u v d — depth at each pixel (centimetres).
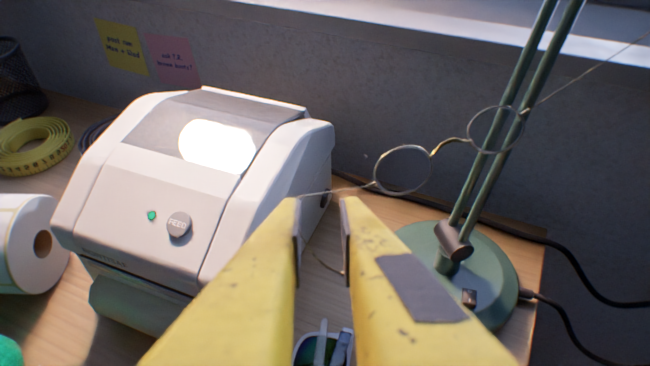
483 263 42.2
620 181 46.2
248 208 33.7
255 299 8.4
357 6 46.2
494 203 54.8
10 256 38.6
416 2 46.4
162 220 35.0
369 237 11.0
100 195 36.9
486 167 52.0
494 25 42.1
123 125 40.6
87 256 38.6
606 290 56.1
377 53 48.6
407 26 42.5
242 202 34.0
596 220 50.3
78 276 45.7
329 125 44.2
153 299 37.5
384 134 55.2
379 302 8.3
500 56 40.4
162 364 6.7
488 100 46.6
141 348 39.9
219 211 34.1
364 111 54.2
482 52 40.9
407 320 7.7
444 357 6.7
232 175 35.5
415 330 7.4
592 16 42.9
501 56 40.4
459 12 44.4
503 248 46.4
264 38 53.5
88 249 36.7
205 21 55.6
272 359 7.1
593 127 43.8
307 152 40.3
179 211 34.5
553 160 47.9
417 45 43.1
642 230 48.7
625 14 43.0
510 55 40.0
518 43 39.5
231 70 59.0
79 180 37.9
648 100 40.2
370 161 59.0
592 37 39.9
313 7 46.4
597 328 61.0
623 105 41.3
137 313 37.4
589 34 40.3
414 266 9.5
